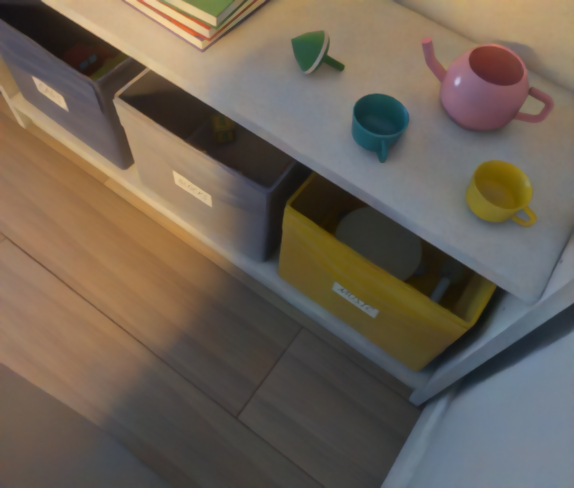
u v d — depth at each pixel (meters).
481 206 0.501
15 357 0.859
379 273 0.650
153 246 0.978
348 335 0.832
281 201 0.760
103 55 1.030
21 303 0.904
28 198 1.006
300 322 0.929
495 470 0.464
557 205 0.546
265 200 0.706
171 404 0.843
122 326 0.899
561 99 0.623
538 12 0.589
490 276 0.511
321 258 0.699
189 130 0.987
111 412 0.830
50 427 0.308
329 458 0.823
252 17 0.650
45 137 1.079
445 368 0.733
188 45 0.617
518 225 0.530
